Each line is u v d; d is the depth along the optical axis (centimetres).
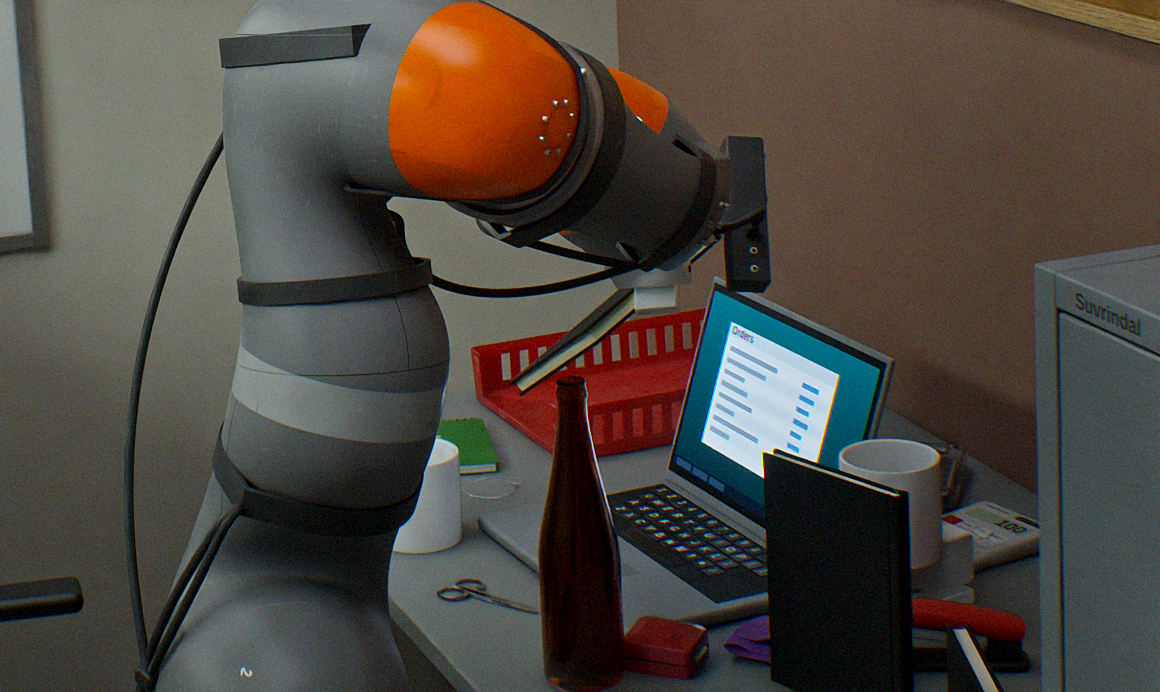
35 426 357.1
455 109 161.7
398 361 166.7
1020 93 274.5
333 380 166.0
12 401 355.7
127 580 364.2
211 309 361.4
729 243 211.6
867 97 305.4
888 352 307.5
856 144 309.1
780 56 325.0
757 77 331.6
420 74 162.4
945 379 295.8
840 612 231.3
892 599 226.0
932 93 291.4
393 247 171.5
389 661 171.4
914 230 298.5
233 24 356.1
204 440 364.1
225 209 359.8
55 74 350.4
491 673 245.2
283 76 167.1
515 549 270.6
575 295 376.1
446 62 162.2
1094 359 154.2
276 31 168.2
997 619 238.5
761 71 330.4
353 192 169.7
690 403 284.0
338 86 164.5
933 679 238.1
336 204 168.8
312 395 166.4
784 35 323.3
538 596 261.5
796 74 321.5
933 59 290.4
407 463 168.9
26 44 347.0
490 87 161.8
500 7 366.2
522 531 274.0
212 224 359.6
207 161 179.8
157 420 361.8
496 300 372.9
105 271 356.5
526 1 367.2
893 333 305.9
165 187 357.0
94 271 356.0
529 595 261.9
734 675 241.5
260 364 168.6
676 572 261.0
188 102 356.0
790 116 324.2
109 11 351.1
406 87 162.5
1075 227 267.7
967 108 284.8
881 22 300.3
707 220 198.1
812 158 320.0
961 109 286.0
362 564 176.1
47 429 357.7
